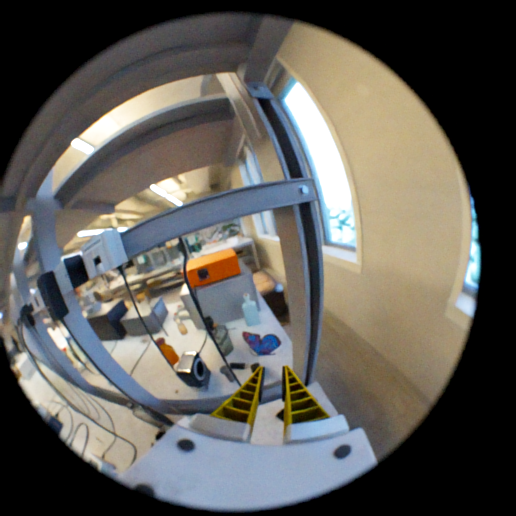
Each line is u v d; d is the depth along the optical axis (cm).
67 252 470.6
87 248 10.1
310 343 28.0
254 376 8.9
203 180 586.8
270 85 73.2
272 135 13.7
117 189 36.5
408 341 32.2
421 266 28.5
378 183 46.5
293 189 15.5
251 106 12.8
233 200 15.0
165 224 14.6
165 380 43.4
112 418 17.0
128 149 19.4
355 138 44.4
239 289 73.3
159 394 35.8
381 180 43.3
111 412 19.7
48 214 12.3
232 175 420.1
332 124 53.1
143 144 19.9
